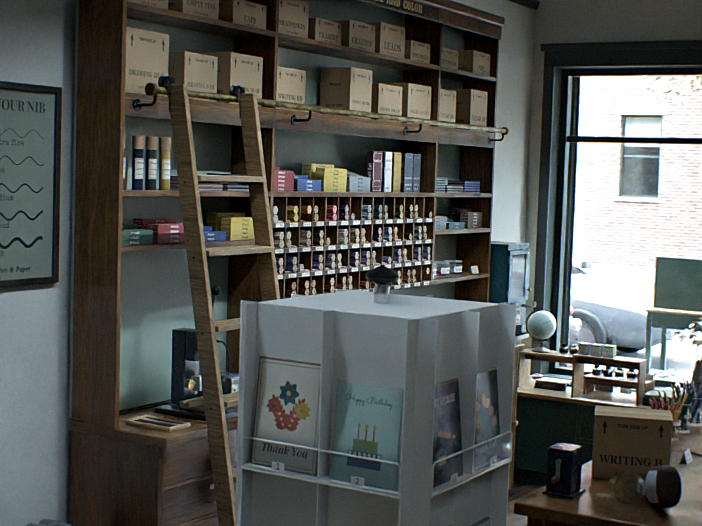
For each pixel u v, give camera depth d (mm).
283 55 5104
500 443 1908
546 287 7556
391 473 1688
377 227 5555
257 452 1809
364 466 1712
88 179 4055
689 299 9068
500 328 1914
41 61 3958
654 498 3229
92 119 4033
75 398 4137
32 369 4020
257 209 4331
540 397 6932
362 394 1720
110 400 4053
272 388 1801
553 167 7520
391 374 1703
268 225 4311
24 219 3932
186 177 3987
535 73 7499
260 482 1832
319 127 5013
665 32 7059
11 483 3970
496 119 7092
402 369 1693
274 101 4565
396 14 5915
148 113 4085
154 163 4206
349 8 5534
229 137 4819
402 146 6037
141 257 4411
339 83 5278
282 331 1797
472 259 6621
